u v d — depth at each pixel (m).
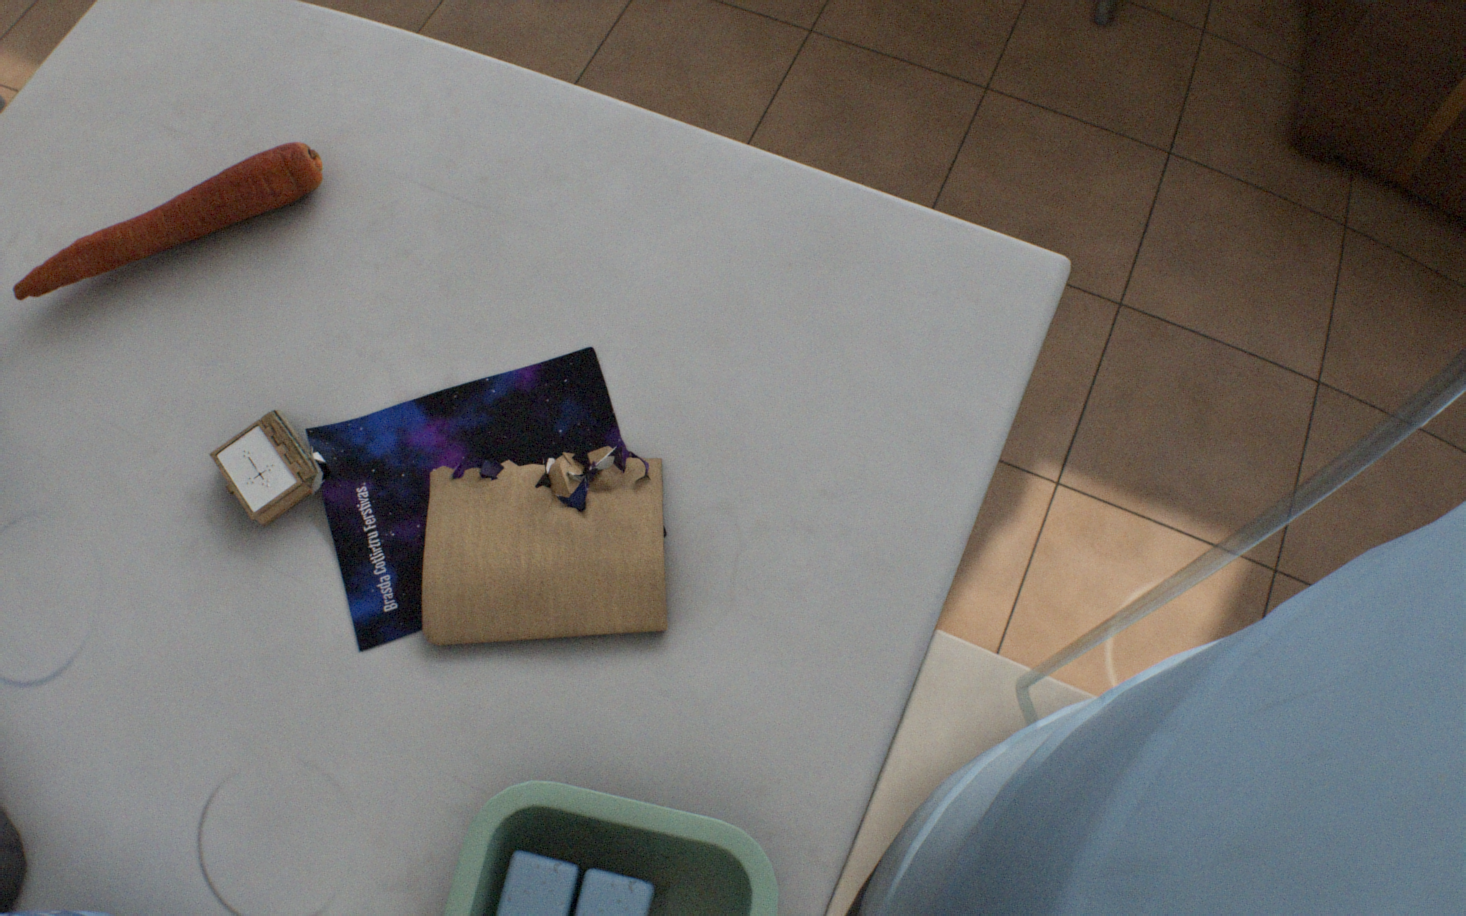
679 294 0.456
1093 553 1.283
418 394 0.439
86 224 0.480
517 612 0.395
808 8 1.639
